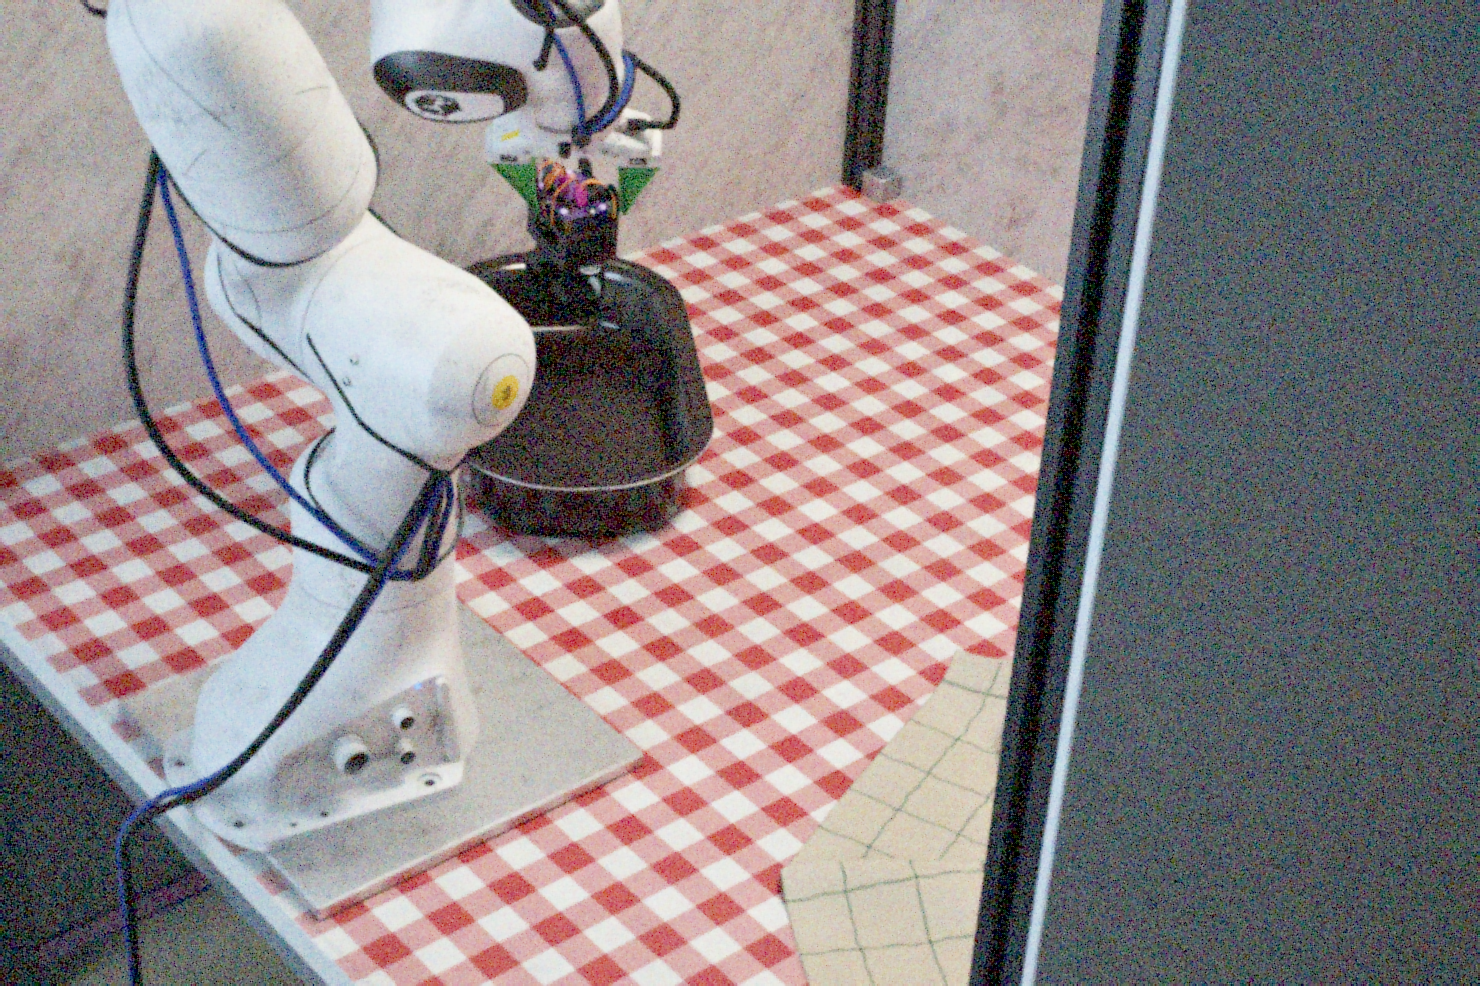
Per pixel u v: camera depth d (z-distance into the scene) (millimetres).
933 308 2404
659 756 1817
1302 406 980
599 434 2174
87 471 2089
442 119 1811
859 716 1869
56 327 2065
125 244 2073
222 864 1724
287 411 2185
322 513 1648
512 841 1731
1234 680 1044
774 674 1906
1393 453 1046
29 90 1951
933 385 2282
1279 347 949
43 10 1928
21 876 2239
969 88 2466
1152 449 923
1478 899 1333
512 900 1682
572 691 1875
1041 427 2231
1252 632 1036
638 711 1860
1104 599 948
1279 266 923
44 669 1880
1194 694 1027
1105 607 951
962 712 1872
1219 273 899
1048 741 989
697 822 1758
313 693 1694
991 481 2151
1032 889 1027
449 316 1541
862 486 2134
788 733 1847
